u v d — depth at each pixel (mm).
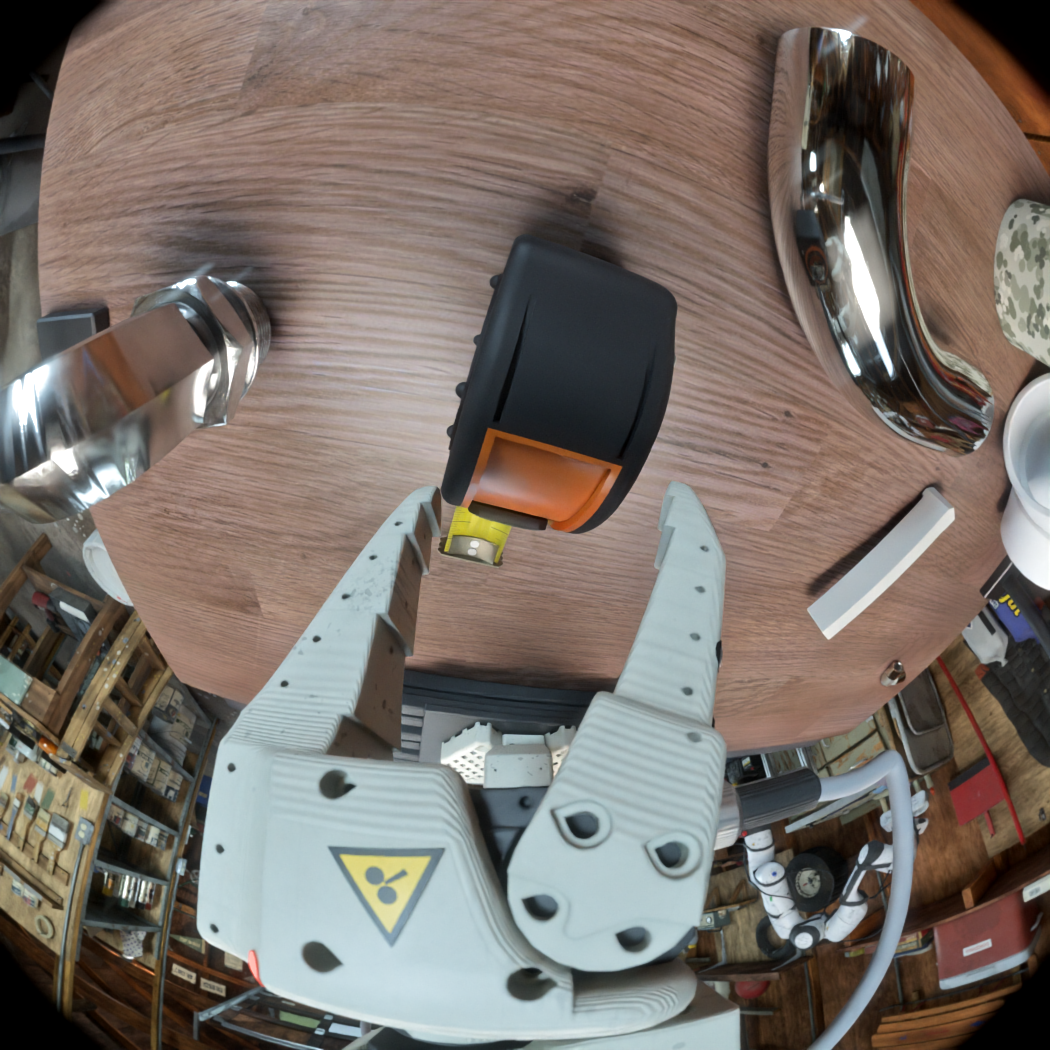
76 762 840
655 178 111
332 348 148
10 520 1124
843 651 305
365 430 172
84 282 104
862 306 94
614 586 234
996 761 778
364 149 101
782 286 133
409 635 82
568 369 82
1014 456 158
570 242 128
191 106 71
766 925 1446
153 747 1434
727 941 1689
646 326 87
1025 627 727
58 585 1082
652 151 105
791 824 1386
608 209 120
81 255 95
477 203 118
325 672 62
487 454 90
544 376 82
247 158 94
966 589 271
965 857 731
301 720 54
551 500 105
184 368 89
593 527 110
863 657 319
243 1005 1233
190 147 83
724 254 128
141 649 1311
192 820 1706
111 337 66
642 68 83
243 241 115
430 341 150
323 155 100
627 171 110
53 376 54
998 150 56
